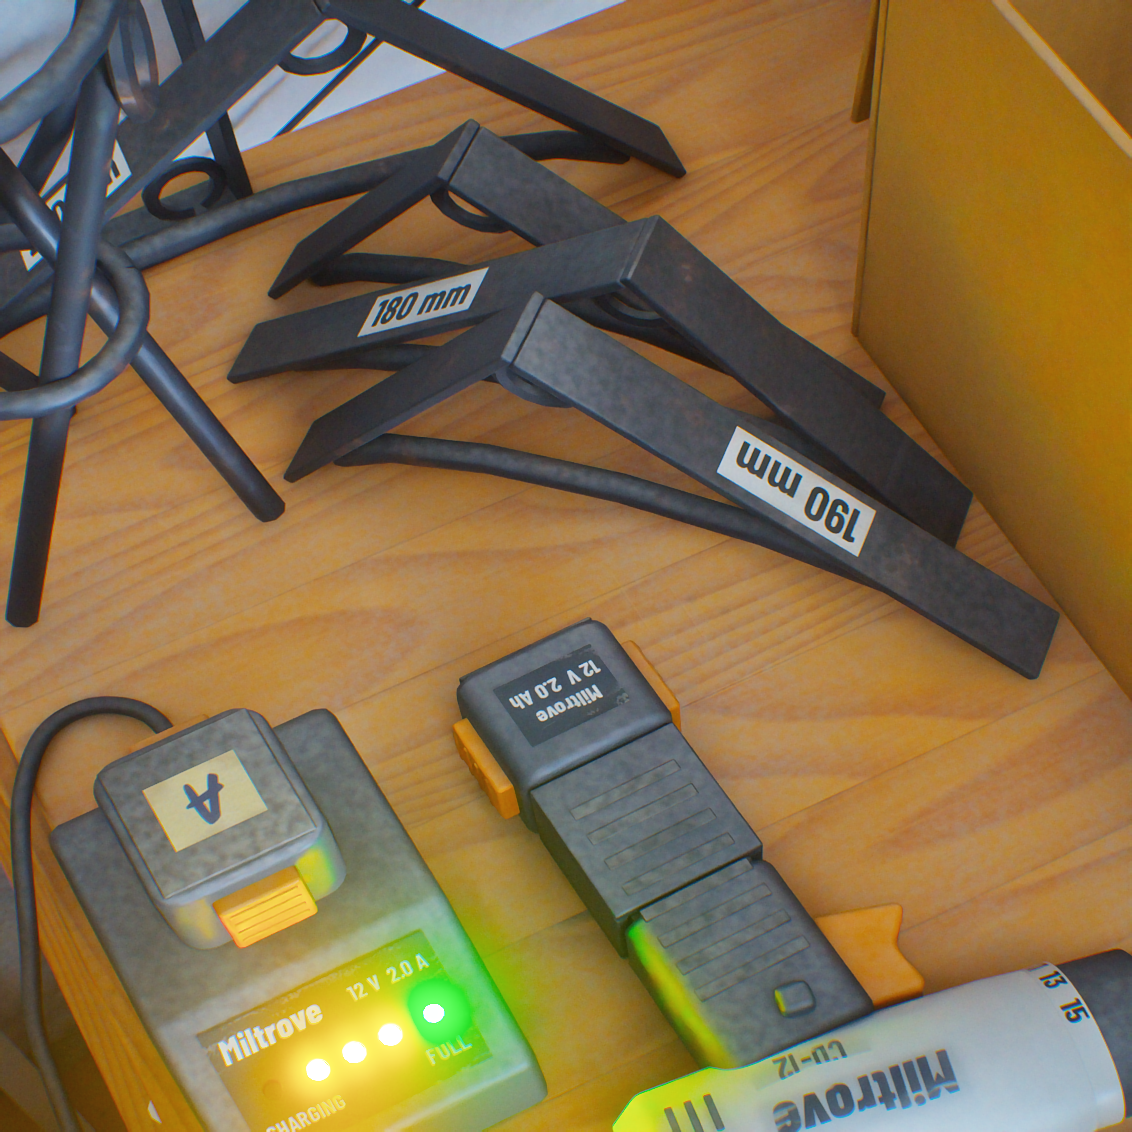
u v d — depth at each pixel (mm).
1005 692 672
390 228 775
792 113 789
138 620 704
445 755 674
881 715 671
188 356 753
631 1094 618
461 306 666
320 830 560
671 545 705
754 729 671
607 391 620
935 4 566
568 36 814
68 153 845
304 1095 583
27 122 480
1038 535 672
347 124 800
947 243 631
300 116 855
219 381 747
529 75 726
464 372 625
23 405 601
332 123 801
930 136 607
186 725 583
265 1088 580
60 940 900
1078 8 632
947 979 629
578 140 756
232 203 730
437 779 670
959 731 667
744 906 598
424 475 724
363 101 893
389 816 603
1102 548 632
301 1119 583
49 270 704
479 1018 592
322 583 706
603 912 614
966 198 605
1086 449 610
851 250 758
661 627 691
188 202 782
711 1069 582
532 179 676
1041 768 659
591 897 620
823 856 650
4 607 709
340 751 613
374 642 694
